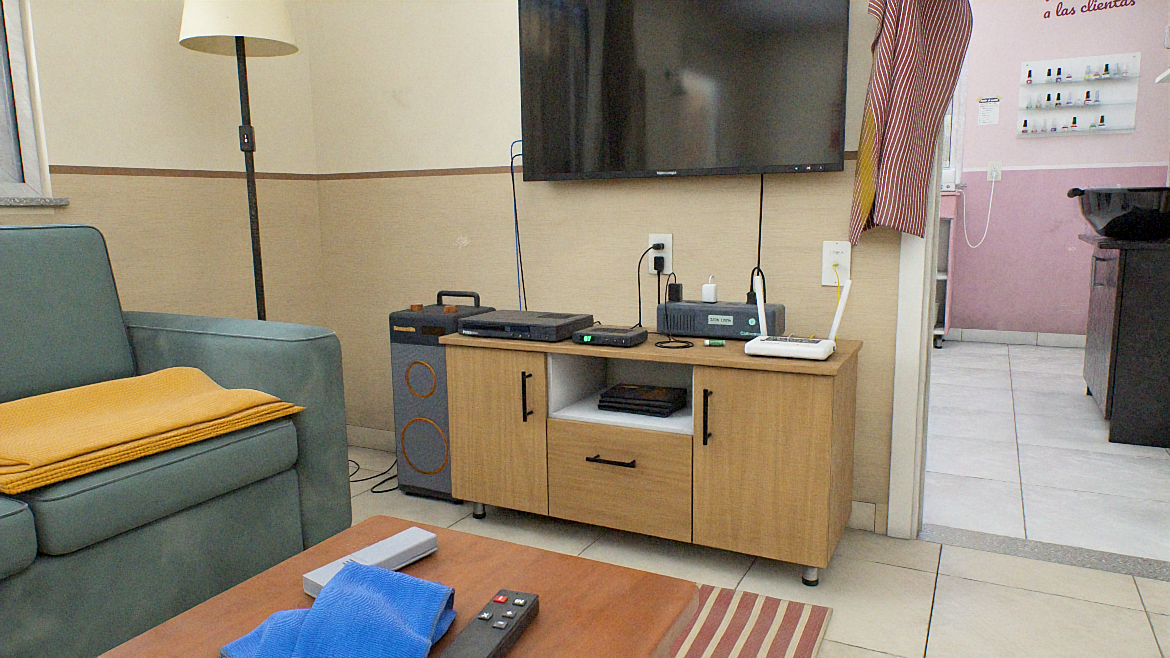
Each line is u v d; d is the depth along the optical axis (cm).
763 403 171.9
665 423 188.6
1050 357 428.6
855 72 192.3
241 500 157.5
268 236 260.9
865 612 166.4
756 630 159.1
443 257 257.7
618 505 192.5
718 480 179.4
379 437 282.1
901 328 194.8
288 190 267.1
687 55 202.1
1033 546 196.6
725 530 180.4
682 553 195.9
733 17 195.4
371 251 271.4
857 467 206.0
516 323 200.7
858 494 206.9
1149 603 168.3
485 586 92.4
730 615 165.1
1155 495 228.8
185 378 173.7
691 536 184.9
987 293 471.8
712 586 176.8
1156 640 154.5
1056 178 447.2
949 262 446.8
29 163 198.7
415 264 263.4
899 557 191.8
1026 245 458.8
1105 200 286.6
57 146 200.7
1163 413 270.2
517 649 79.1
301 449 171.3
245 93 215.6
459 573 95.7
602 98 214.6
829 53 186.4
